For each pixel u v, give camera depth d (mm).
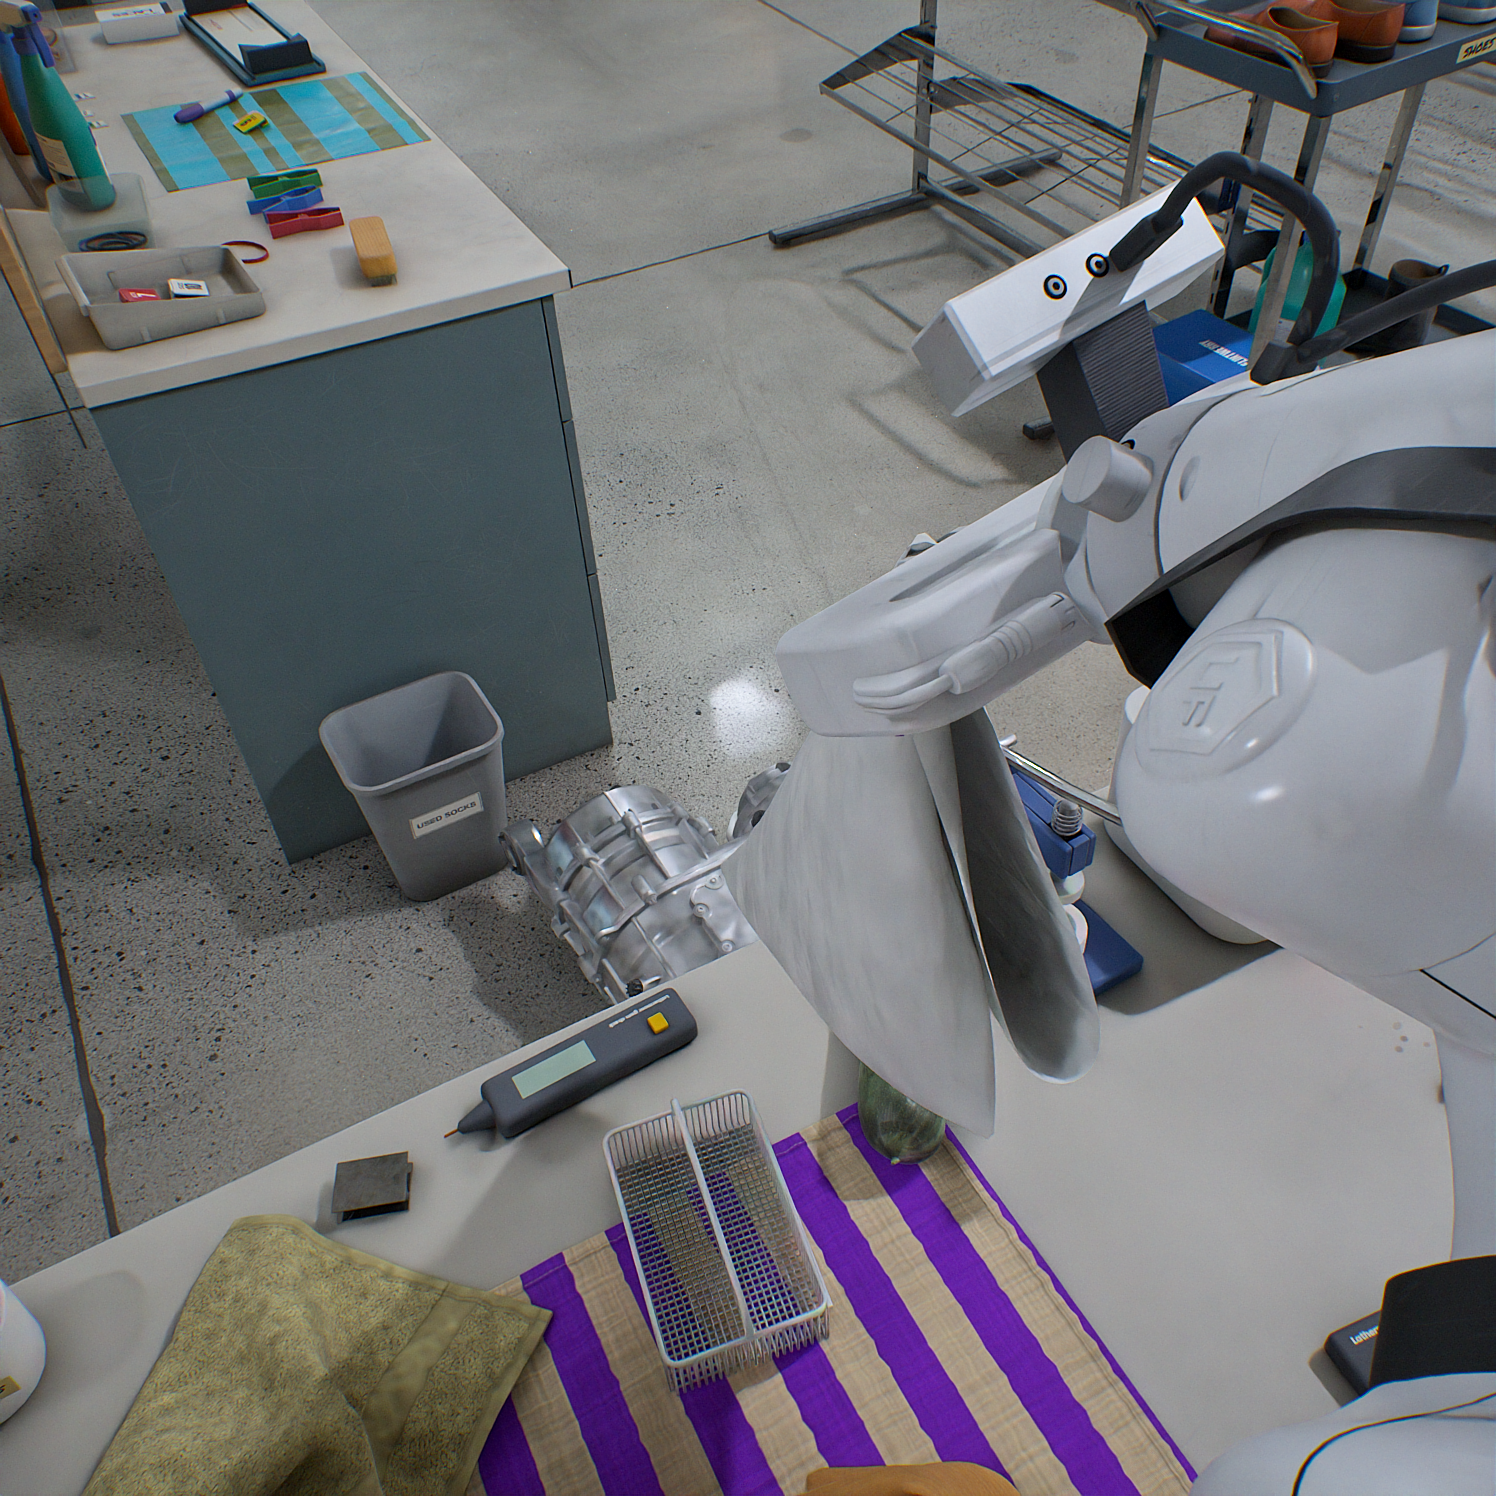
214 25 2565
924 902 589
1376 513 281
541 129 4566
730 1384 753
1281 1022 903
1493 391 289
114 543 2967
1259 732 272
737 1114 856
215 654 1981
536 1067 878
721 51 5010
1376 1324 750
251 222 2007
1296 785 266
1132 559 377
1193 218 404
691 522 2943
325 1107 1945
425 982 2091
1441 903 276
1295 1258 793
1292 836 268
